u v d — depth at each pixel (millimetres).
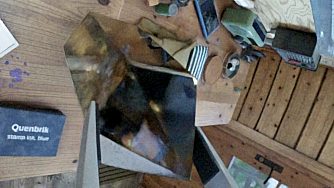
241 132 1313
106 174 1619
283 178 1138
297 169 1055
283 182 1135
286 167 1135
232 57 740
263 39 642
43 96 279
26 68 249
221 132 1473
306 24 560
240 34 631
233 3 633
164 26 472
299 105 1086
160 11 421
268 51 1235
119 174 1730
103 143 101
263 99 1241
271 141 1170
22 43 235
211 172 96
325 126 978
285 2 479
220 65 676
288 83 1139
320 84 1018
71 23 271
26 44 239
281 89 1167
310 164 1001
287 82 1144
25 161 288
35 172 306
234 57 750
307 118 1062
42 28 246
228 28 627
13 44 201
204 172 100
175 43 481
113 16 313
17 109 244
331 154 942
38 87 269
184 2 461
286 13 547
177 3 449
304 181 1052
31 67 253
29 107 267
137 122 94
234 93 865
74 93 314
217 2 574
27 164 292
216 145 1490
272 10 571
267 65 1236
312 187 1017
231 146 1408
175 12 415
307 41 617
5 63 227
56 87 289
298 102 1091
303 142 1050
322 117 993
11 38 196
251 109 1292
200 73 589
